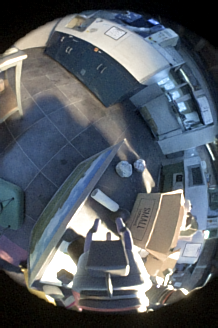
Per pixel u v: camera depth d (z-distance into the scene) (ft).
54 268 0.299
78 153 3.491
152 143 9.036
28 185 1.983
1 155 1.344
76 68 3.173
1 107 0.804
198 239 2.049
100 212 0.898
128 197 1.238
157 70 2.102
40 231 0.972
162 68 1.910
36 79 2.101
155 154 8.957
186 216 1.394
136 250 1.121
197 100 3.774
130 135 6.321
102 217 0.897
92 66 2.949
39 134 2.485
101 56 2.343
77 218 0.717
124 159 1.339
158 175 8.379
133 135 6.613
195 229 1.301
